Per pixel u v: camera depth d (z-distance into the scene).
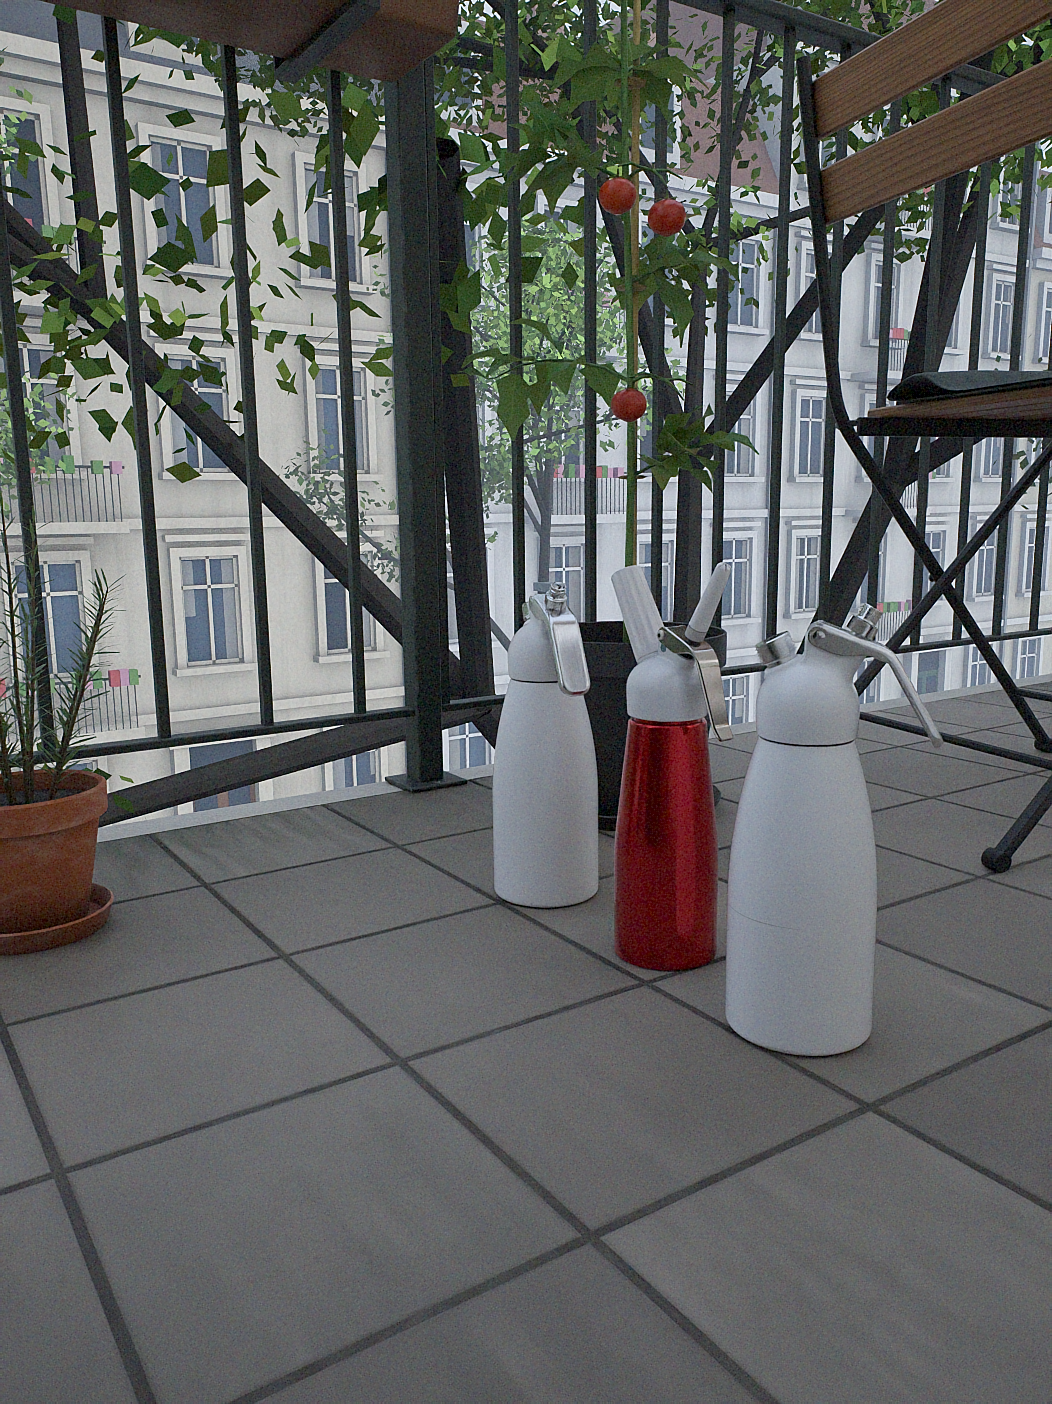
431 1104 0.634
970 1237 0.516
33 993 0.789
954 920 0.904
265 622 1.230
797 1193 0.549
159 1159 0.585
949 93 1.732
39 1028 0.736
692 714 0.789
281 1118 0.622
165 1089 0.655
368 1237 0.520
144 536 1.149
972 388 1.179
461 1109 0.628
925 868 1.033
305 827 1.192
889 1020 0.730
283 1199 0.549
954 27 1.029
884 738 1.608
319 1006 0.761
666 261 1.136
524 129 1.106
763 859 0.673
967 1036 0.708
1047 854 1.070
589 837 0.945
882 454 1.765
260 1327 0.465
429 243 1.279
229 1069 0.677
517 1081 0.658
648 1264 0.499
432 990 0.783
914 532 1.362
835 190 1.225
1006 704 1.866
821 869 0.660
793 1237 0.516
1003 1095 0.638
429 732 1.355
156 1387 0.435
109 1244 0.519
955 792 1.303
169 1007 0.763
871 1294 0.479
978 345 1.860
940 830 1.152
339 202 1.212
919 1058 0.680
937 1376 0.435
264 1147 0.594
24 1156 0.590
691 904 0.803
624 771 0.817
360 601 1.292
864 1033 0.692
